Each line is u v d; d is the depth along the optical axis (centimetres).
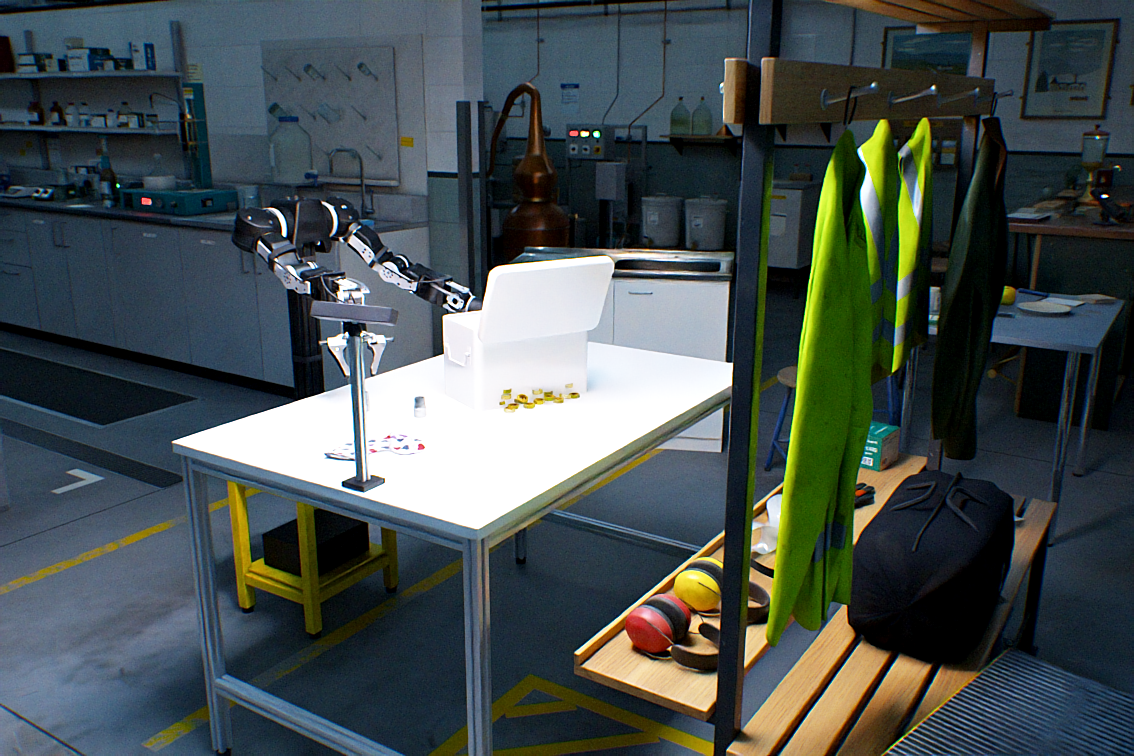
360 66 512.2
